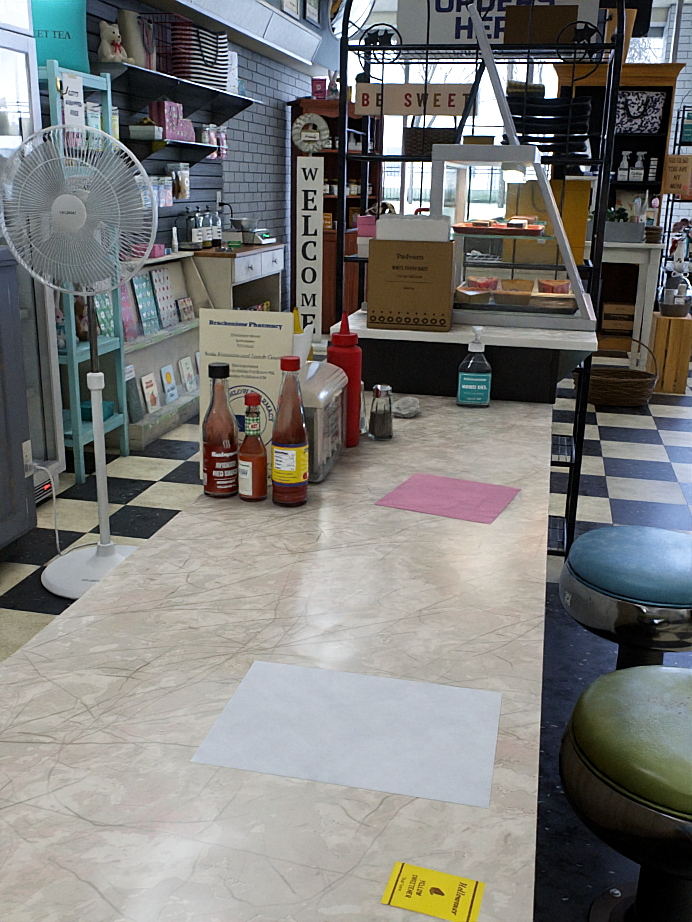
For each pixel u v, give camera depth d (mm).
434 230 1936
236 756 745
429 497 1368
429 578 1090
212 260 5175
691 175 7361
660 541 2131
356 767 734
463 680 867
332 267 7469
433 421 1809
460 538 1215
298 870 624
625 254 5418
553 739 2101
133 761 736
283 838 654
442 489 1405
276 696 832
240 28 5281
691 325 5559
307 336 1520
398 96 2672
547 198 1993
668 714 1430
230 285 5194
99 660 888
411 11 3027
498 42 2998
